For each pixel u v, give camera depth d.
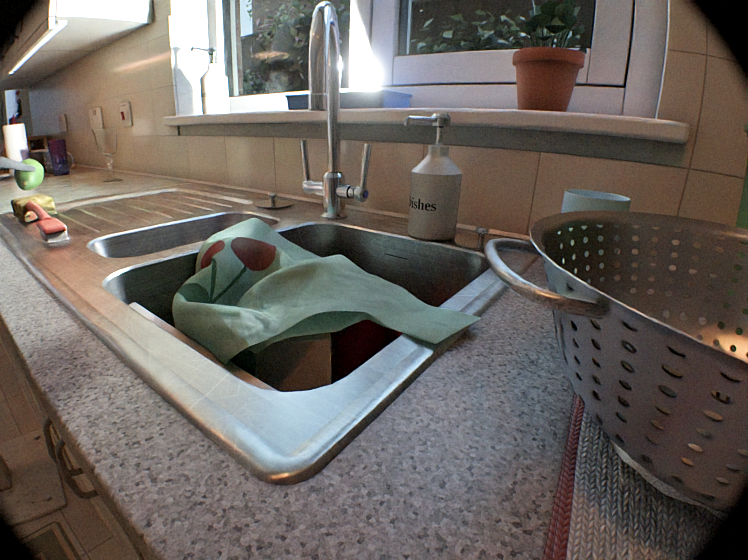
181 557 0.137
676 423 0.111
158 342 0.282
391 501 0.168
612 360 0.130
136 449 0.187
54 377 0.237
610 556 0.135
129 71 1.202
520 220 0.602
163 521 0.151
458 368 0.267
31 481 1.059
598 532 0.146
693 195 0.450
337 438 0.198
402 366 0.261
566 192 0.402
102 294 0.359
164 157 1.206
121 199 0.881
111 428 0.199
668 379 0.108
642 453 0.133
